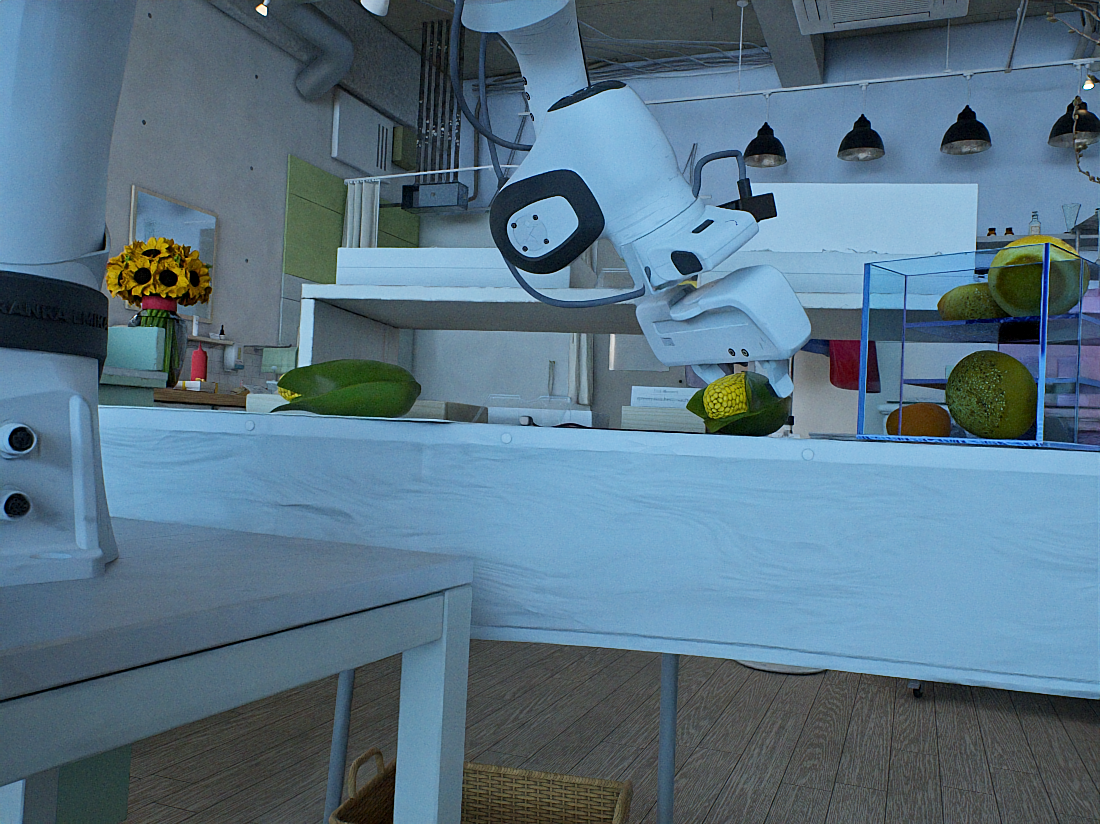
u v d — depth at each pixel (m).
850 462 0.660
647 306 0.910
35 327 0.443
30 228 0.445
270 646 0.407
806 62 6.773
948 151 6.192
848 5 5.440
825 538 0.662
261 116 6.123
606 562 0.690
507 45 7.555
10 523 0.427
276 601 0.408
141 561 0.489
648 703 2.526
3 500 0.416
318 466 0.734
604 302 0.842
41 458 0.439
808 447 0.665
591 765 2.031
